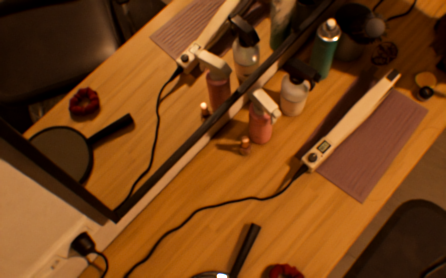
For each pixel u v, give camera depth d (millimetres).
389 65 1186
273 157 1106
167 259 1027
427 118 1123
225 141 1129
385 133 1111
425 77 1164
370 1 1266
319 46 1043
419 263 1747
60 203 755
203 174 1099
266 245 1027
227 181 1089
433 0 1256
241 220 1051
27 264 802
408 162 1083
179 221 1058
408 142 1102
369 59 1196
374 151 1093
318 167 1087
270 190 1075
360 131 1116
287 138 1123
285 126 1135
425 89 1126
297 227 1038
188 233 1046
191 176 1099
